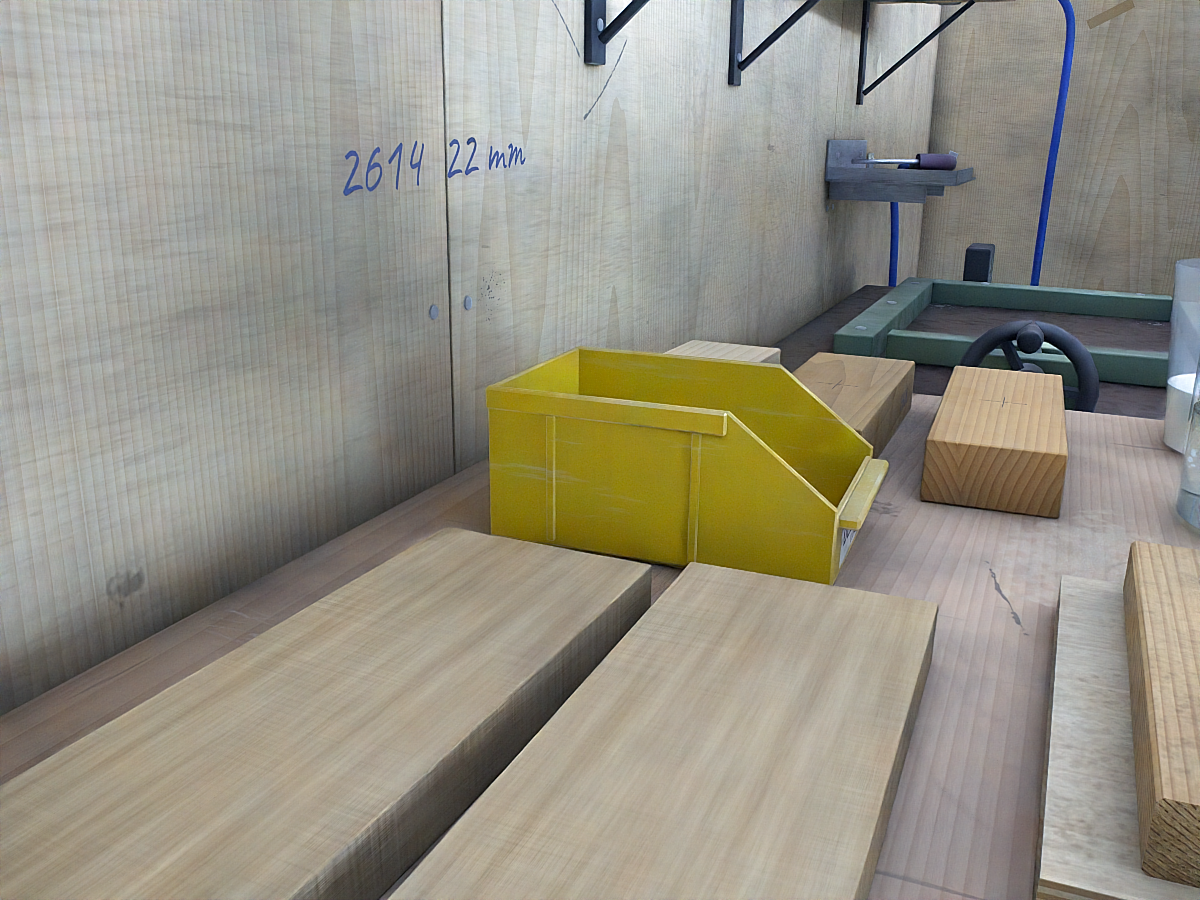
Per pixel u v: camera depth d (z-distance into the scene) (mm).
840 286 1592
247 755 283
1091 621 382
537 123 657
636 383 557
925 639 354
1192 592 354
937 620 423
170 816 257
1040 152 2205
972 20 2189
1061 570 473
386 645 346
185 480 426
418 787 275
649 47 804
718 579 400
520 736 326
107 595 396
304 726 298
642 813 262
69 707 350
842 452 526
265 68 436
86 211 365
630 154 797
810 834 255
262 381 460
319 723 299
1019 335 815
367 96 500
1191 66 2052
